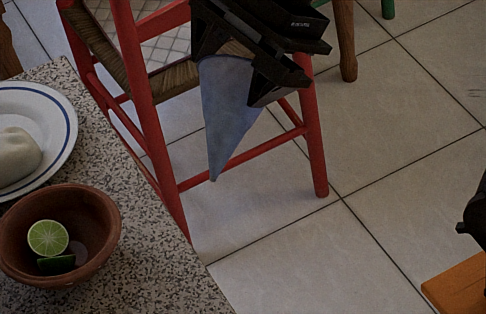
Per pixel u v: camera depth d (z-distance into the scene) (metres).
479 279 1.182
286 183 2.494
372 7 2.834
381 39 2.753
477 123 2.533
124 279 1.226
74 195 1.255
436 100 2.596
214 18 0.946
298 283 2.313
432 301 1.178
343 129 2.576
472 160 2.464
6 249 1.219
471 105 2.571
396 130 2.552
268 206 2.458
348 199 2.440
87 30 2.218
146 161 2.594
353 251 2.348
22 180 1.321
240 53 2.116
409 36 2.747
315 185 2.431
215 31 0.986
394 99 2.616
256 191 2.490
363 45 2.748
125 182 1.318
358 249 2.349
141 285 1.217
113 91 2.762
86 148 1.363
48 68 1.467
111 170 1.334
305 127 2.307
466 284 1.180
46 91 1.412
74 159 1.354
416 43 2.728
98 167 1.340
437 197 2.411
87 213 1.260
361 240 2.363
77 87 1.436
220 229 2.434
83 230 1.260
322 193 2.441
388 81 2.657
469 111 2.560
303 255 2.358
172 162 2.581
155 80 2.099
